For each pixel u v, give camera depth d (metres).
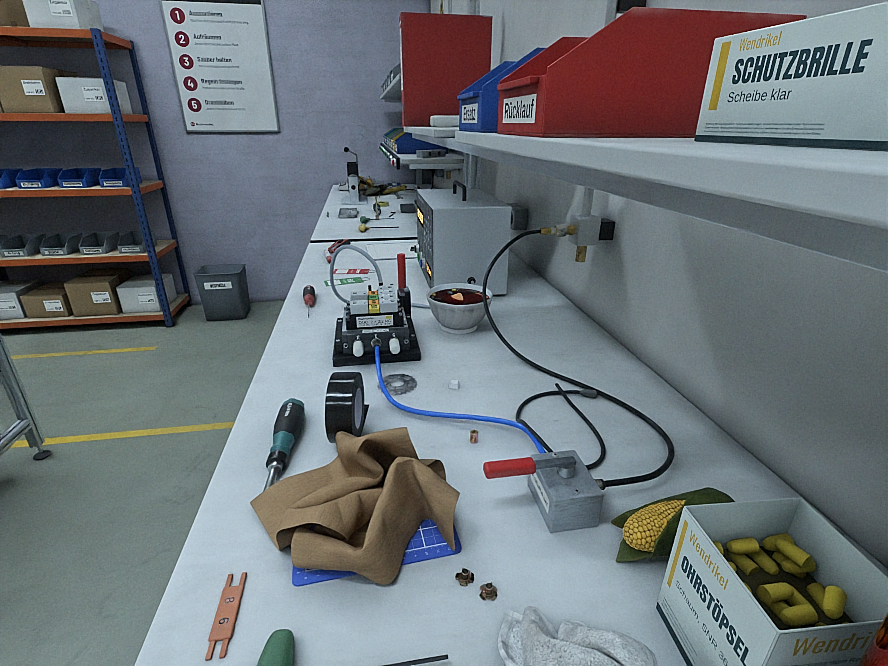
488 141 0.577
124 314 3.243
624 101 0.412
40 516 1.712
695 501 0.499
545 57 0.521
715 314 0.726
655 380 0.857
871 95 0.229
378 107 3.368
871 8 0.226
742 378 0.680
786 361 0.606
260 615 0.445
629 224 0.947
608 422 0.736
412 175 3.594
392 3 3.134
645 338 0.916
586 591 0.470
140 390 2.517
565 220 1.248
